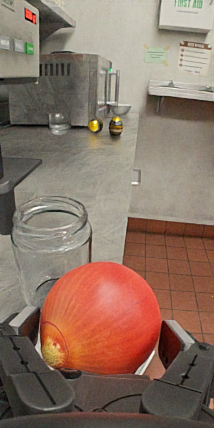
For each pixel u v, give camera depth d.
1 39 0.359
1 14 0.349
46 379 0.053
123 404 0.059
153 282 1.563
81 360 0.111
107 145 0.830
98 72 0.981
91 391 0.063
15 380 0.051
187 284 1.553
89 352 0.112
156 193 1.901
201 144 1.685
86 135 0.954
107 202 0.467
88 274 0.134
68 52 1.019
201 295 1.470
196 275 1.627
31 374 0.055
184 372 0.067
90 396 0.061
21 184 0.524
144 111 1.633
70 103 1.030
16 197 0.402
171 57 1.446
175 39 1.391
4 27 0.364
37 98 1.032
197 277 1.610
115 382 0.069
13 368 0.060
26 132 0.989
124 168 0.635
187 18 1.232
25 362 0.065
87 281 0.130
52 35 1.456
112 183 0.546
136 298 0.129
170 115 1.623
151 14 1.338
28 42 0.457
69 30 1.433
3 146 0.794
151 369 1.057
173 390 0.054
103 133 0.998
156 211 1.971
